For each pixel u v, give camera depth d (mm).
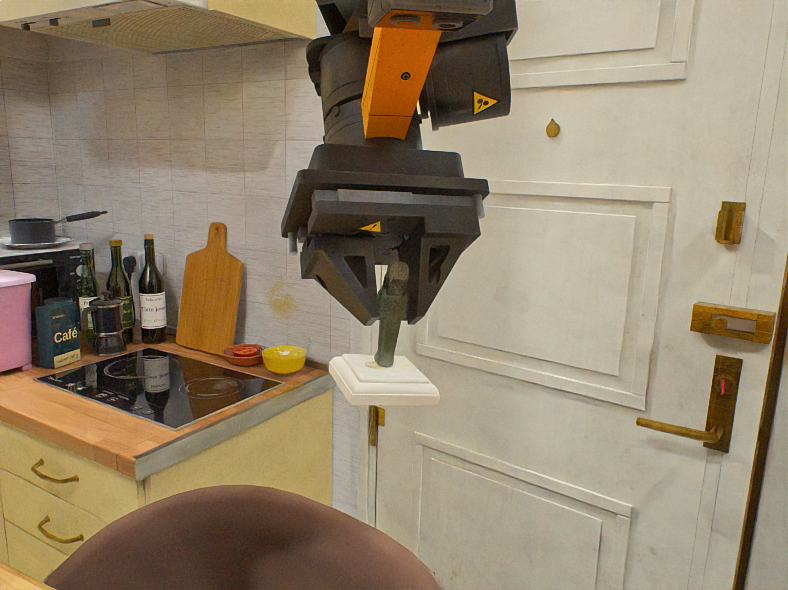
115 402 1385
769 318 995
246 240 1737
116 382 1511
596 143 1155
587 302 1207
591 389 1227
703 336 1093
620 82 1107
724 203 1039
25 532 1451
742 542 1153
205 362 1680
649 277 1127
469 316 1378
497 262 1315
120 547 758
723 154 1031
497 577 1440
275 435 1482
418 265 327
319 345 1660
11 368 1549
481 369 1378
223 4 1248
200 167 1784
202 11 1255
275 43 1569
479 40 342
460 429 1446
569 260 1217
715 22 1009
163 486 1208
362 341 1572
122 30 1466
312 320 1658
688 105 1052
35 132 2077
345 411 1656
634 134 1112
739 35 992
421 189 326
